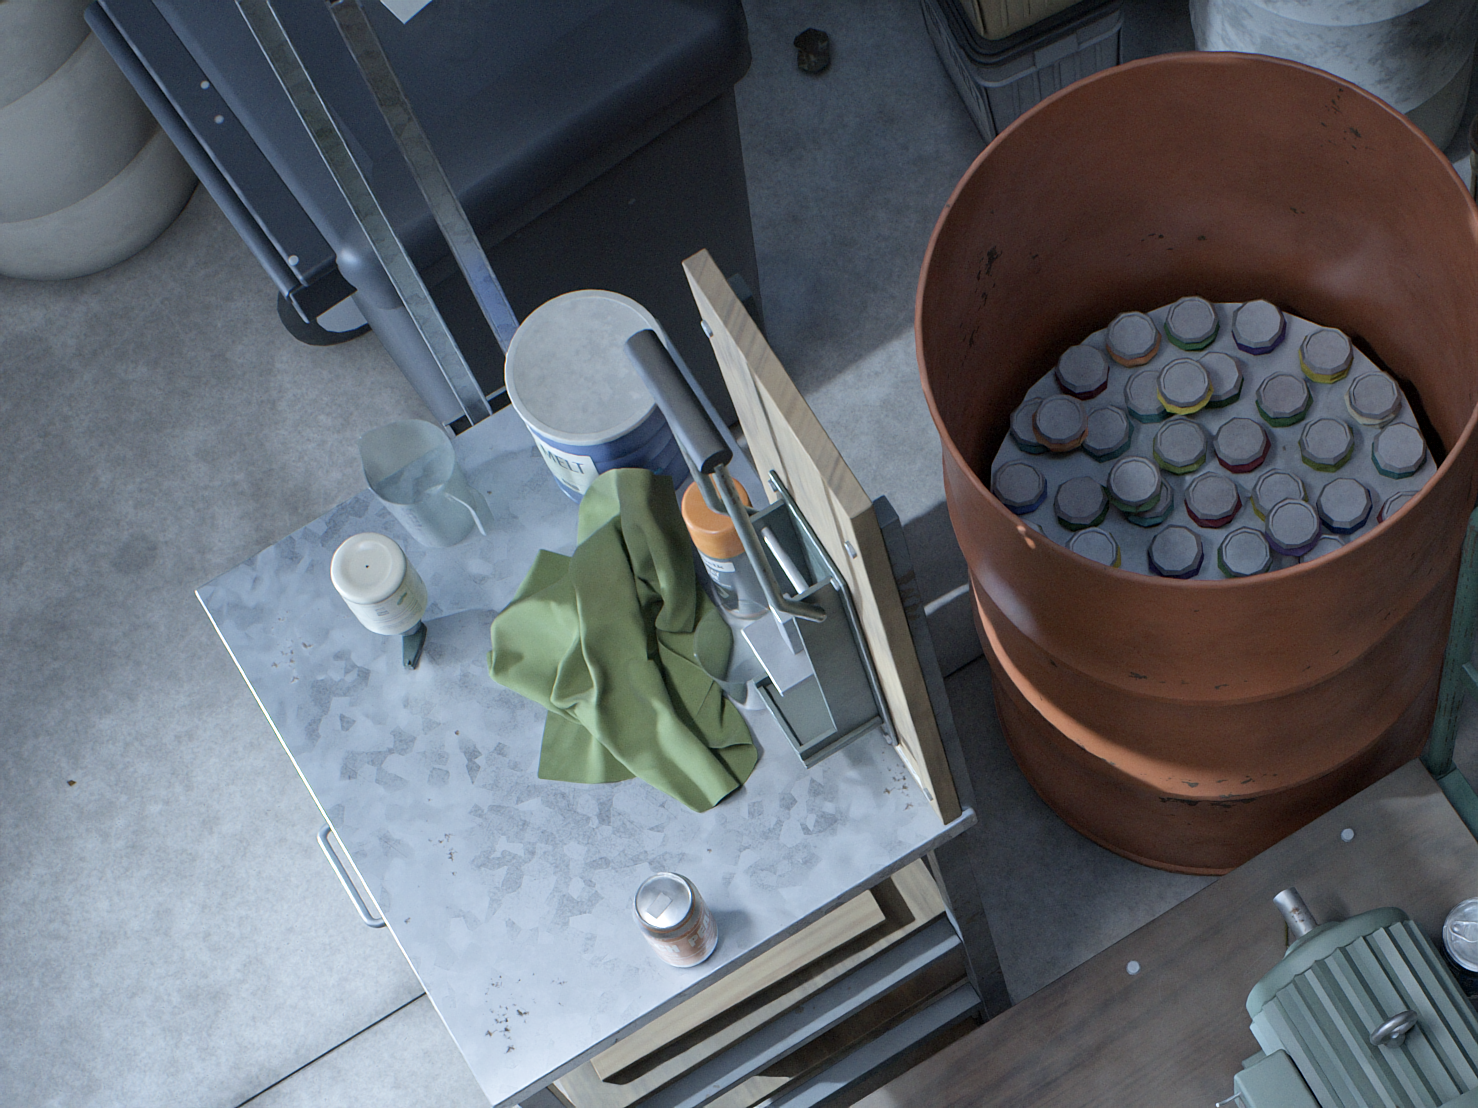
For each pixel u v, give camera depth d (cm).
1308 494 329.1
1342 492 325.6
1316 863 343.3
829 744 274.2
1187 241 327.1
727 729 289.0
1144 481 324.1
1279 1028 319.2
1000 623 321.3
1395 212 305.6
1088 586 287.5
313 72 302.7
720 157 325.6
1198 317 332.4
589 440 279.3
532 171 302.0
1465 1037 315.4
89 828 377.3
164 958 372.4
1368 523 327.8
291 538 297.3
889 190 392.5
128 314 395.2
